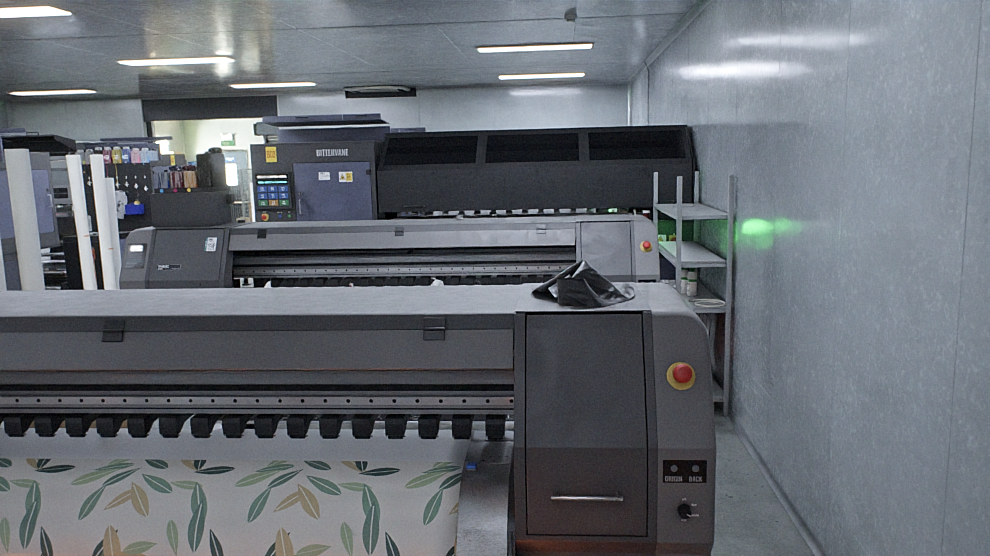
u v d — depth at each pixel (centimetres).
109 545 177.3
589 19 665.0
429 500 175.9
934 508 235.3
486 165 642.3
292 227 422.6
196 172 438.3
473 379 199.7
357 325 177.4
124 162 1026.1
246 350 177.8
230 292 211.7
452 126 1258.7
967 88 213.6
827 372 329.2
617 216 432.8
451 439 201.7
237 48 781.2
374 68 980.2
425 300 192.4
